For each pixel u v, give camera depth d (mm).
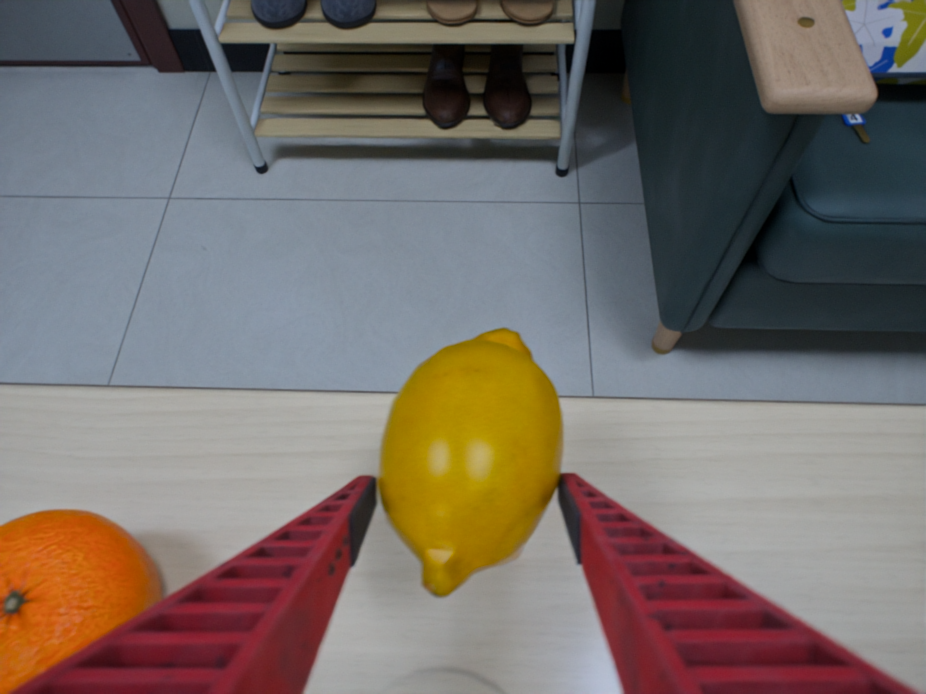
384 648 219
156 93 1453
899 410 255
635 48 1151
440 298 1169
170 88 1459
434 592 153
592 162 1319
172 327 1154
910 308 897
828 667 79
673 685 77
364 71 1332
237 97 1168
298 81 1311
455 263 1206
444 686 213
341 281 1193
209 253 1232
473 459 152
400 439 161
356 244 1233
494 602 225
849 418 254
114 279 1208
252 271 1209
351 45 1361
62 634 181
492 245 1224
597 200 1271
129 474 251
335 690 213
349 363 1110
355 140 1366
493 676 214
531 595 226
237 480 248
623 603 103
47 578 188
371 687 213
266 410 262
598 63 1424
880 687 75
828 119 764
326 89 1299
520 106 1217
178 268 1217
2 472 252
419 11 1090
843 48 587
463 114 1235
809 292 873
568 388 1077
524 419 160
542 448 161
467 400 158
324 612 122
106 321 1164
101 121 1413
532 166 1318
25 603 186
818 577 226
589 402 261
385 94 1432
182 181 1322
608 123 1372
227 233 1254
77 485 249
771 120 622
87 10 1372
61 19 1393
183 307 1174
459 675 214
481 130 1231
